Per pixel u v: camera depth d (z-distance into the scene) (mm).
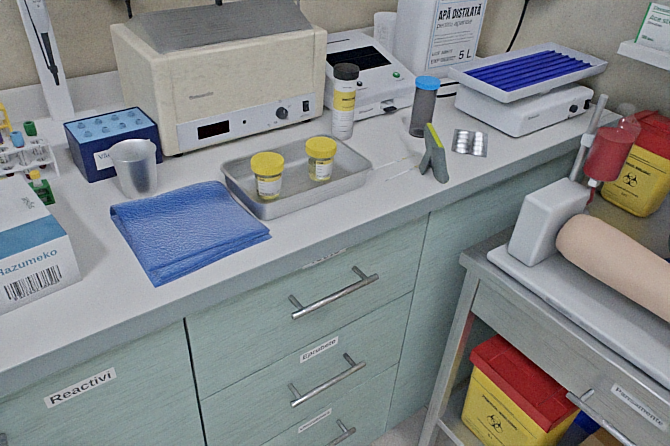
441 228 1001
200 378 803
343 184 828
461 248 1093
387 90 1060
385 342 1110
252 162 785
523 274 898
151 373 733
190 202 785
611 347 794
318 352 968
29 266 601
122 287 654
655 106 1103
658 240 1027
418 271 1036
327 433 1173
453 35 1210
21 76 967
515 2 1290
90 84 1029
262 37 892
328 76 1054
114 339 616
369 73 1086
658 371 747
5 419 625
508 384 1063
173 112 849
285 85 951
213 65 847
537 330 908
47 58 908
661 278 761
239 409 912
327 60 1085
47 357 572
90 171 823
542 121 1048
